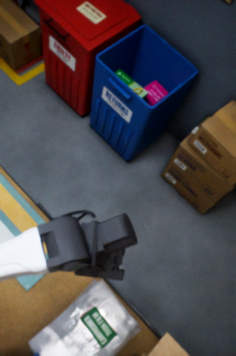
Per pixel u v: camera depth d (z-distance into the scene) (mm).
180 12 1601
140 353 919
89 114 2208
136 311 1063
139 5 1758
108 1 1745
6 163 1993
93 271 698
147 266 1880
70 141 2111
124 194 2026
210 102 1817
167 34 1742
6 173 1062
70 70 1879
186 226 2005
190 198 2020
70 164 2051
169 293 1841
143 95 1775
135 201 2019
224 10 1435
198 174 1802
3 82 2207
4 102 2150
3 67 2251
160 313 1794
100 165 2077
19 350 880
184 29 1645
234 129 1606
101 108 1893
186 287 1867
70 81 1951
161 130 2096
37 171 2002
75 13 1679
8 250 507
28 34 2082
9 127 2087
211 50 1607
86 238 571
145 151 2162
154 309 1797
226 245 1996
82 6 1704
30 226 1003
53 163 2037
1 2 2141
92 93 1870
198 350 1751
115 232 561
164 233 1968
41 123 2130
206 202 1922
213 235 2008
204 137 1624
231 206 2100
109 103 1787
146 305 1799
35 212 1022
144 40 1823
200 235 1996
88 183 2020
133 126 1763
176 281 1871
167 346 820
